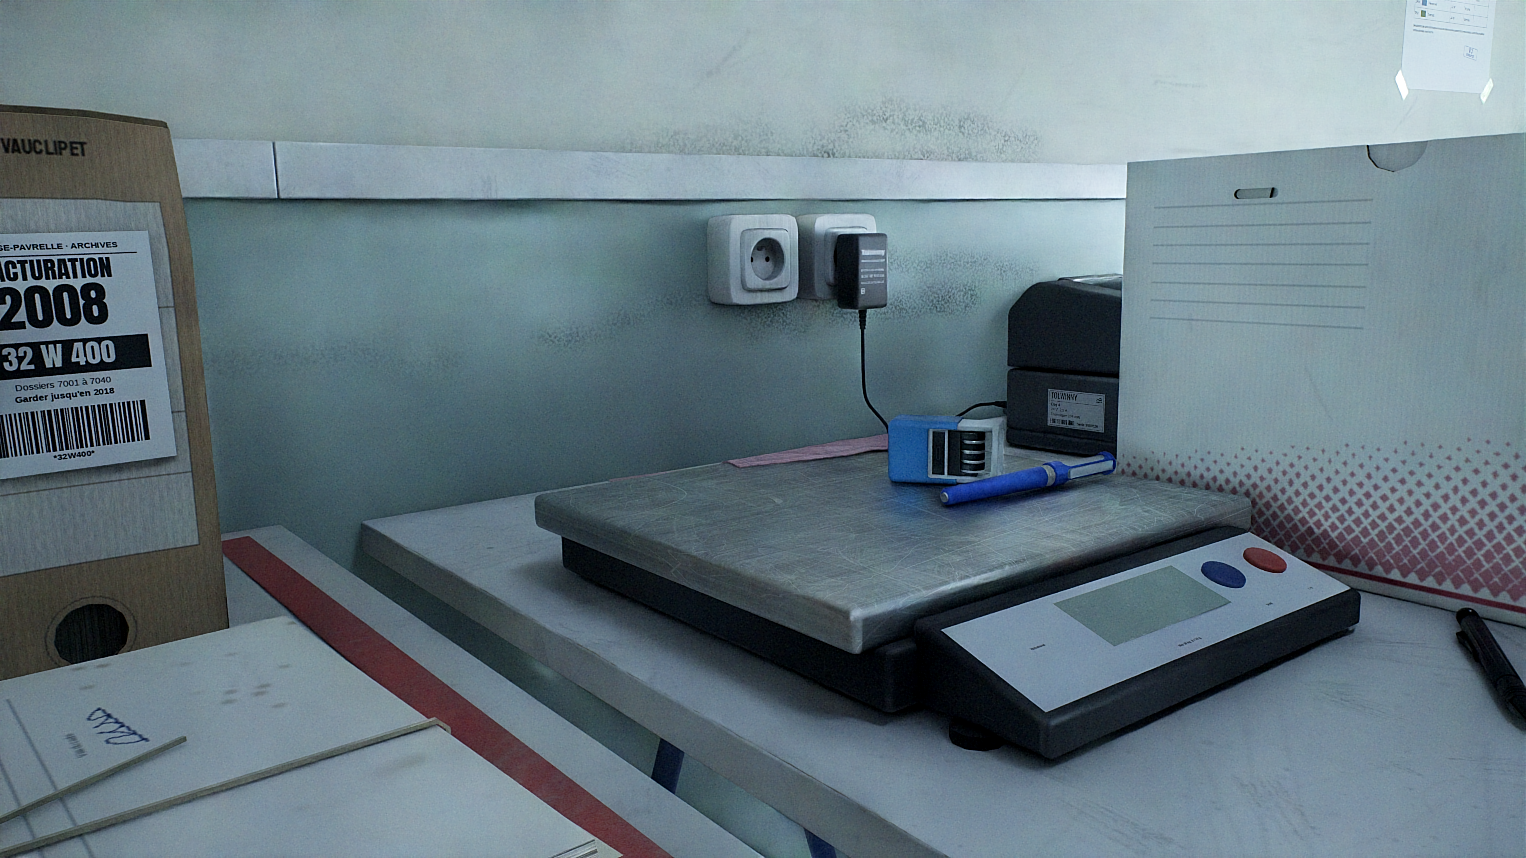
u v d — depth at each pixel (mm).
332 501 895
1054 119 1340
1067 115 1352
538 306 978
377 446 911
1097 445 1069
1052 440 1104
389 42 880
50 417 446
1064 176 1338
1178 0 1449
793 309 1143
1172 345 762
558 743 477
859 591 523
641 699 571
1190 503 674
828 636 513
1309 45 1637
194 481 482
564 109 972
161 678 367
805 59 1116
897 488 727
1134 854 405
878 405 1228
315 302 870
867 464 803
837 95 1145
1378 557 674
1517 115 2053
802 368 1159
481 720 500
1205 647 534
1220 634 546
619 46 996
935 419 736
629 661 594
